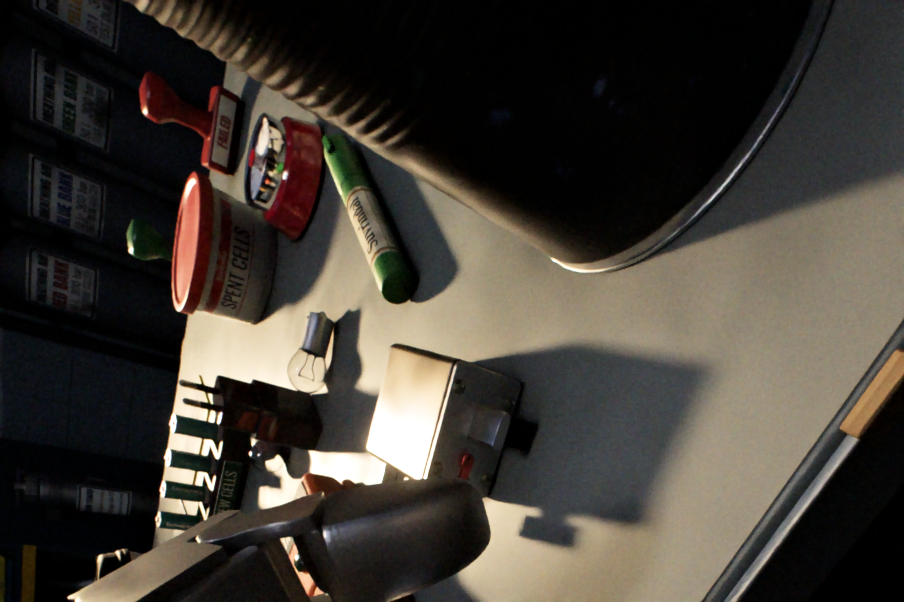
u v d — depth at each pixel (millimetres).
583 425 181
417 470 201
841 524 144
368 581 113
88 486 1988
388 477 244
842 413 123
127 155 1866
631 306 168
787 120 134
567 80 114
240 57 114
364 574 112
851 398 122
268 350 433
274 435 335
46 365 2304
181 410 688
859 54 122
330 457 336
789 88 131
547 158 130
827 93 127
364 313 306
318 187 357
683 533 152
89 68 1752
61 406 2412
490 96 115
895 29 117
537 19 104
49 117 1731
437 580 118
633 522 165
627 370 168
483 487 213
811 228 129
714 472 145
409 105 117
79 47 1850
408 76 111
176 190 2018
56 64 1684
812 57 130
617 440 170
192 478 614
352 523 108
